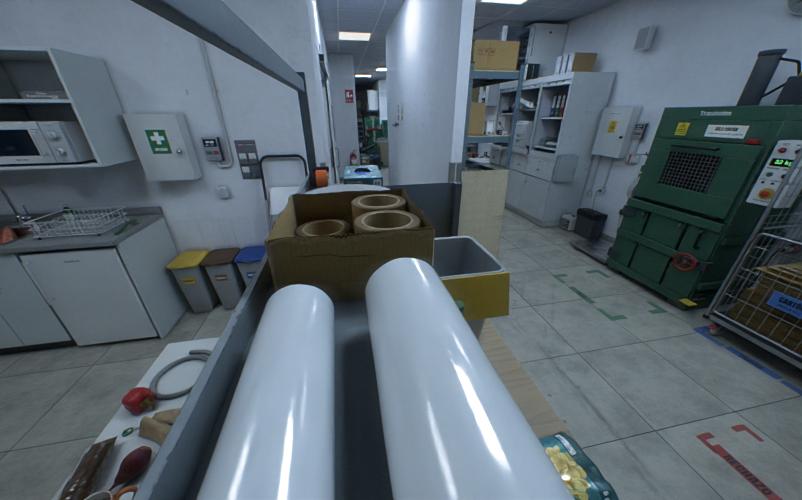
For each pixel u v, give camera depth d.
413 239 0.404
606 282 3.075
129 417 0.959
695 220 2.424
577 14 4.129
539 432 0.753
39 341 2.126
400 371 0.205
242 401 0.195
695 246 2.397
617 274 3.226
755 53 2.489
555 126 4.525
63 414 1.739
